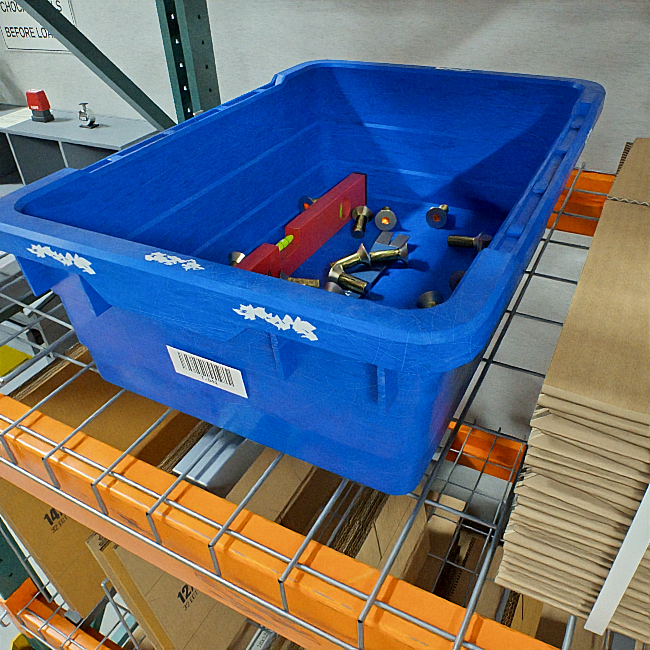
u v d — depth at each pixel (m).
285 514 1.191
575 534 0.346
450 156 0.844
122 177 0.596
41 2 0.923
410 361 0.327
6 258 1.536
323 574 0.429
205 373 0.485
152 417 1.223
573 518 0.339
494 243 0.411
